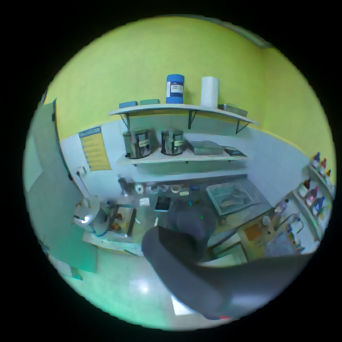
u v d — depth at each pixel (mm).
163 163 827
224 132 743
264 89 475
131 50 217
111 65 258
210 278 53
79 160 614
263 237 425
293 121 330
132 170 810
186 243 184
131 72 361
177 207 336
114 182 846
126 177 840
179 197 833
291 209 418
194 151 600
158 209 702
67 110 302
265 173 807
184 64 388
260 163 875
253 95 540
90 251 610
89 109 418
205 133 729
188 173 935
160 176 900
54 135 314
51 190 308
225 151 707
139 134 472
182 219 238
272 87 381
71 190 652
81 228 654
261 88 475
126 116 544
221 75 448
